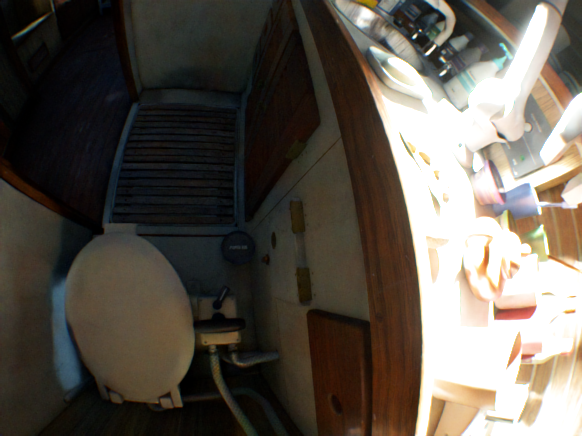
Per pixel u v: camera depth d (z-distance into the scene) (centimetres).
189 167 93.8
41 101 59.3
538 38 8.4
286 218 36.8
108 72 85.7
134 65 72.5
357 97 18.3
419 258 12.8
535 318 14.7
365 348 17.3
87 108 76.3
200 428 31.2
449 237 16.5
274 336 49.8
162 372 31.9
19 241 19.8
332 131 26.1
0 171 12.6
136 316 33.5
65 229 40.9
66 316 25.8
